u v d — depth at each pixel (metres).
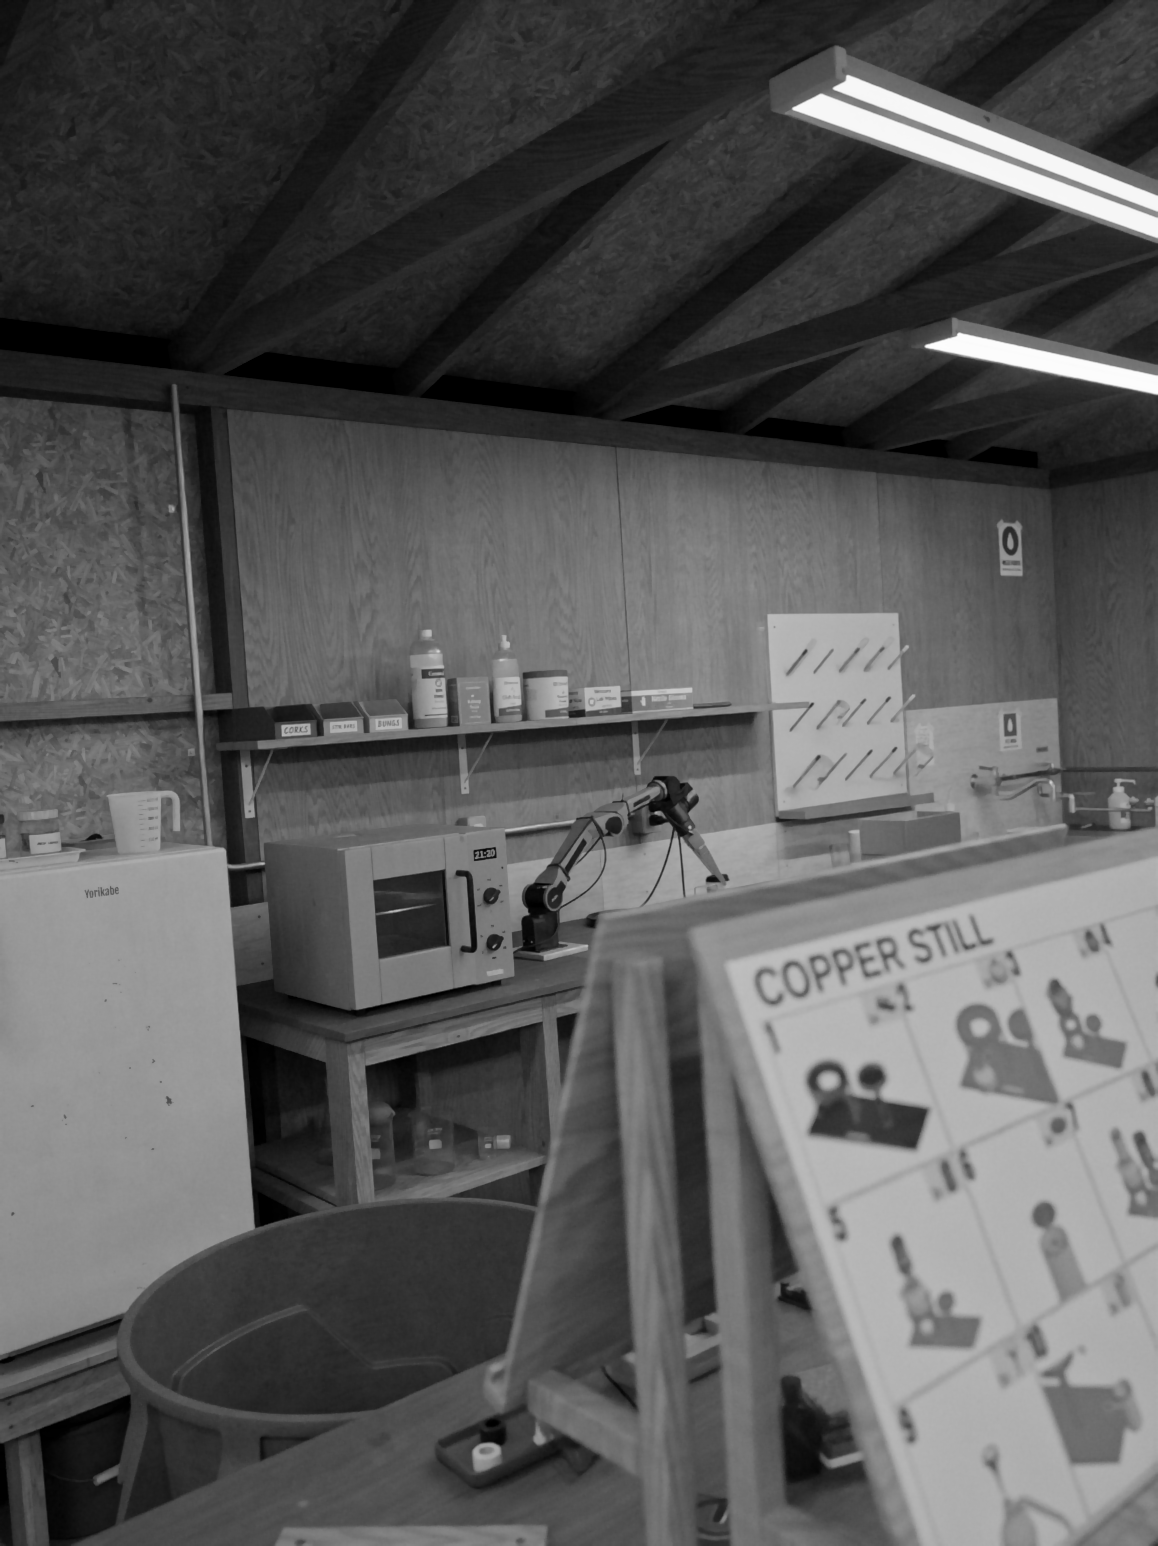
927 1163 0.661
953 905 0.752
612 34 2.476
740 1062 0.616
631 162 2.771
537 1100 2.940
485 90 2.541
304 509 3.217
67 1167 2.325
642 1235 0.704
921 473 4.776
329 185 2.559
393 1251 1.981
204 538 3.145
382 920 3.067
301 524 3.212
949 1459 0.597
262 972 3.131
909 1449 0.587
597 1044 0.722
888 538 4.655
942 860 0.876
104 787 2.998
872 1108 0.653
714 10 2.480
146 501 3.061
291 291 2.743
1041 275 2.791
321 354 3.336
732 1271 0.647
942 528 4.856
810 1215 0.606
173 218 2.685
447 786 3.478
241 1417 1.392
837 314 3.198
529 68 2.511
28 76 2.236
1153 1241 0.739
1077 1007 0.781
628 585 3.882
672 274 3.370
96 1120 2.357
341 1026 2.615
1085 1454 0.647
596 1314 0.822
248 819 3.123
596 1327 0.828
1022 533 5.187
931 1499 0.583
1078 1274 0.694
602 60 2.538
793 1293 1.356
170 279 2.881
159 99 2.359
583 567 3.774
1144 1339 0.704
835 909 0.694
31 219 2.585
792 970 0.658
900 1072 0.674
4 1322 2.257
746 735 4.197
